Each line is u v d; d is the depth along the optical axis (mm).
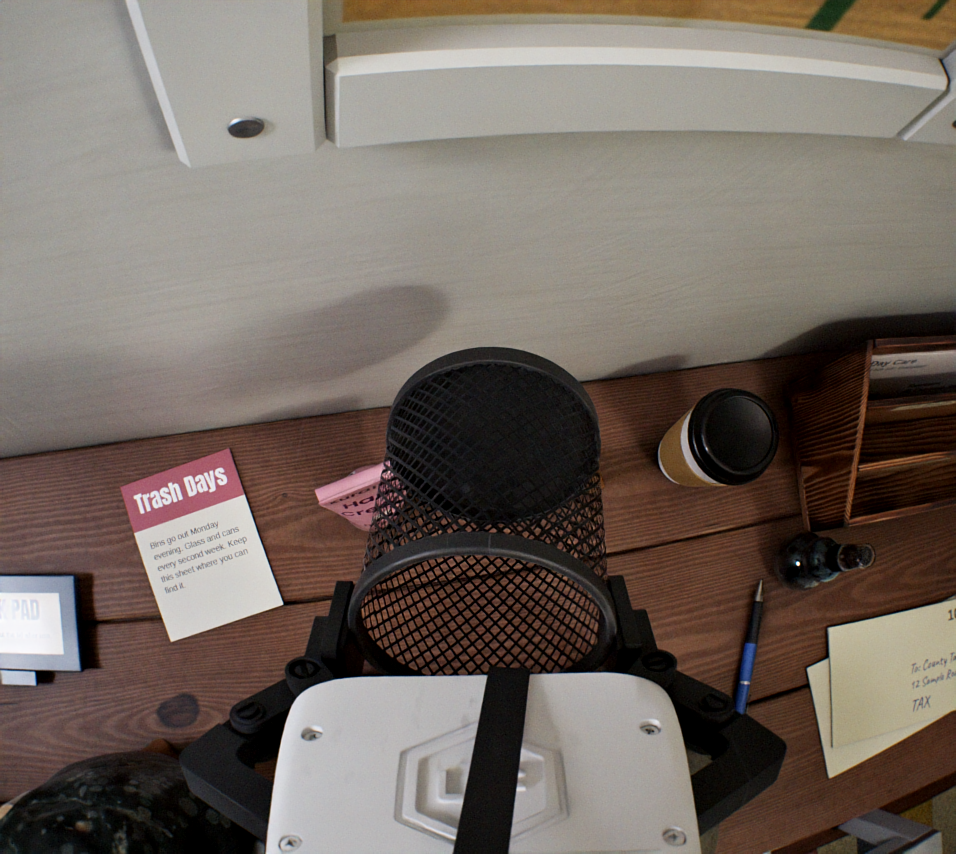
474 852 141
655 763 172
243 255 295
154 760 417
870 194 322
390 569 222
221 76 155
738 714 213
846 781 576
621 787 164
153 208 244
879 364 547
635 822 155
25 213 224
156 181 227
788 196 316
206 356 409
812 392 594
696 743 214
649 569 596
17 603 511
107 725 518
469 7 163
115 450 564
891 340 515
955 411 618
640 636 245
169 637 540
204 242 277
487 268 354
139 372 414
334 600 254
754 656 581
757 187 304
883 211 344
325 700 194
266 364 443
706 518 610
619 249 355
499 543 217
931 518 638
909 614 610
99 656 529
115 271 284
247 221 268
